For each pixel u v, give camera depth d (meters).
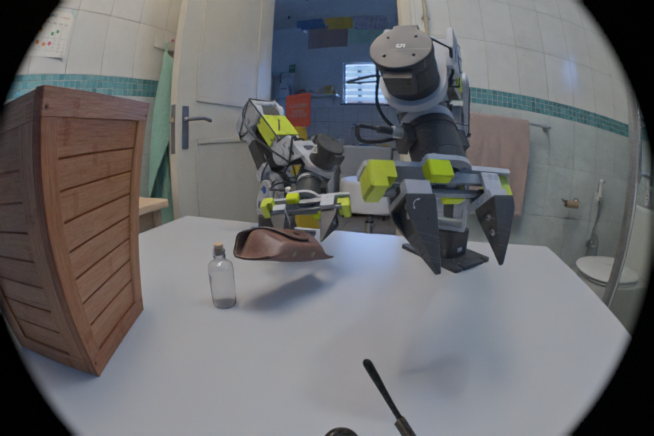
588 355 0.248
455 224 0.646
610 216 1.265
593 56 1.075
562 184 1.369
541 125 1.282
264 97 1.781
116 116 0.285
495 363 0.296
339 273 0.585
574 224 1.381
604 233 1.301
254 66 1.591
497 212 0.237
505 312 0.408
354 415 0.247
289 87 4.193
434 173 0.235
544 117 1.328
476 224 1.594
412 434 0.148
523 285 0.489
